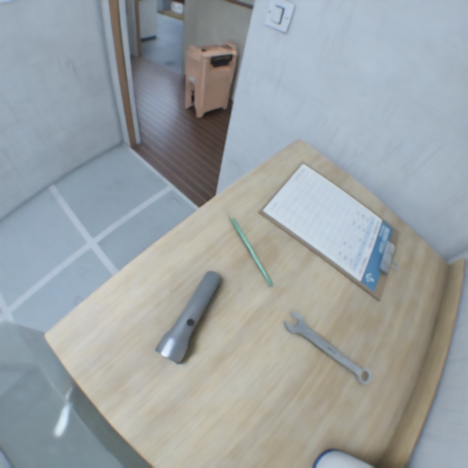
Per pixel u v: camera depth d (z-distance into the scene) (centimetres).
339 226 52.1
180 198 154.5
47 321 104.0
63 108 113.8
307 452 29.7
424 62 35.8
